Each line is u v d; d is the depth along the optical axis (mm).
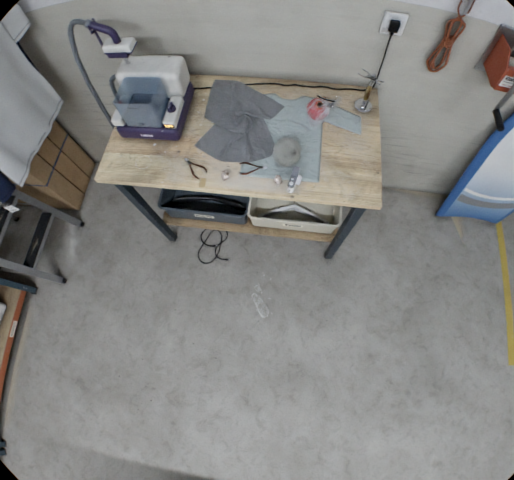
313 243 1852
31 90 1089
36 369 1636
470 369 1567
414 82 1158
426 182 1839
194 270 1818
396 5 875
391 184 1923
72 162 1856
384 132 1475
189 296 1765
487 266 1763
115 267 1840
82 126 1719
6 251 1903
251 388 1586
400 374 1580
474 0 765
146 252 1867
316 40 1053
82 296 1783
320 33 1023
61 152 1741
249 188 1070
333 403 1545
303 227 1602
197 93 1232
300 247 1846
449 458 1413
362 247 1833
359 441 1474
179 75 1034
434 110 1279
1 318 1601
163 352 1662
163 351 1664
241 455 1472
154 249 1873
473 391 1525
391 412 1516
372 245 1835
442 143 1475
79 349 1675
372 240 1846
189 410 1555
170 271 1821
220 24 1035
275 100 1200
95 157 2059
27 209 2008
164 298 1766
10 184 1157
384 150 1609
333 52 1092
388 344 1637
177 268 1826
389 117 1371
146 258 1854
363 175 1073
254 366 1624
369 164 1088
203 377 1611
